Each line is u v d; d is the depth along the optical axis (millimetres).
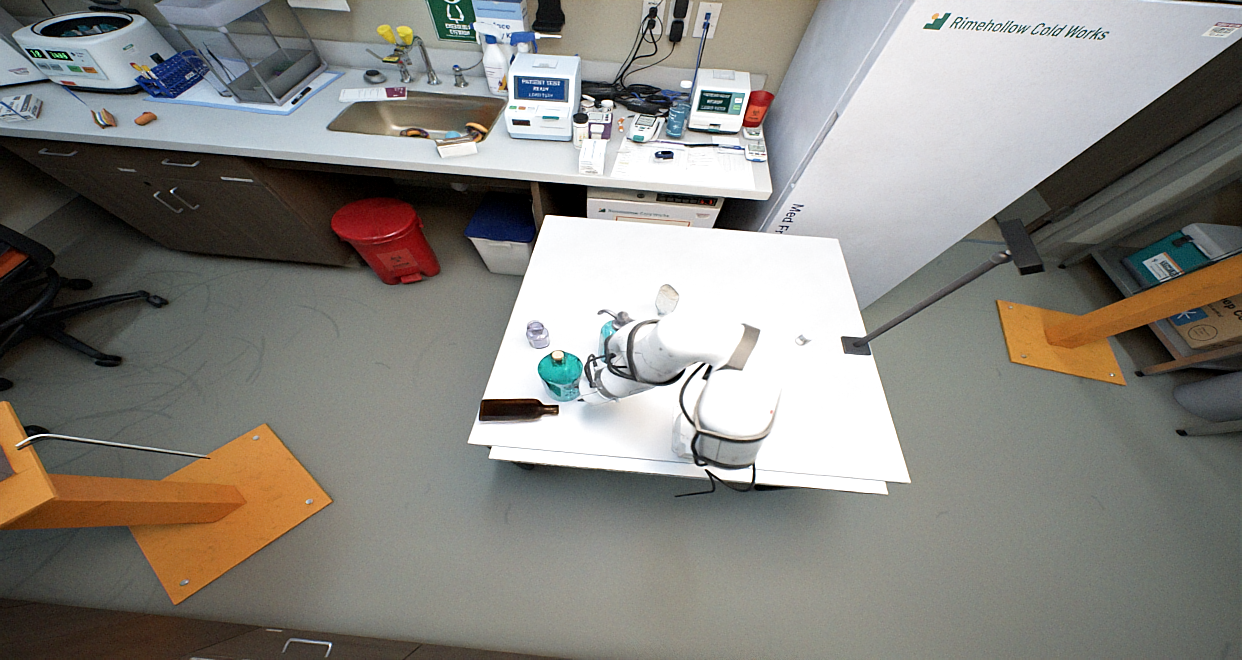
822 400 933
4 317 1627
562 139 1342
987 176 1095
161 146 1297
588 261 1165
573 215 2222
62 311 1664
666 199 1375
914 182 1136
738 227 1745
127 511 1060
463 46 1524
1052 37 787
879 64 860
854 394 945
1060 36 784
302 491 1425
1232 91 1559
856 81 925
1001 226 656
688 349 478
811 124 1139
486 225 1788
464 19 1436
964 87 888
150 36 1420
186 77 1450
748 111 1406
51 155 1421
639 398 918
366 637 1130
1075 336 1841
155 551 1303
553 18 1399
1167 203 1890
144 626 1052
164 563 1285
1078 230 2084
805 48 1282
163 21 1541
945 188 1145
